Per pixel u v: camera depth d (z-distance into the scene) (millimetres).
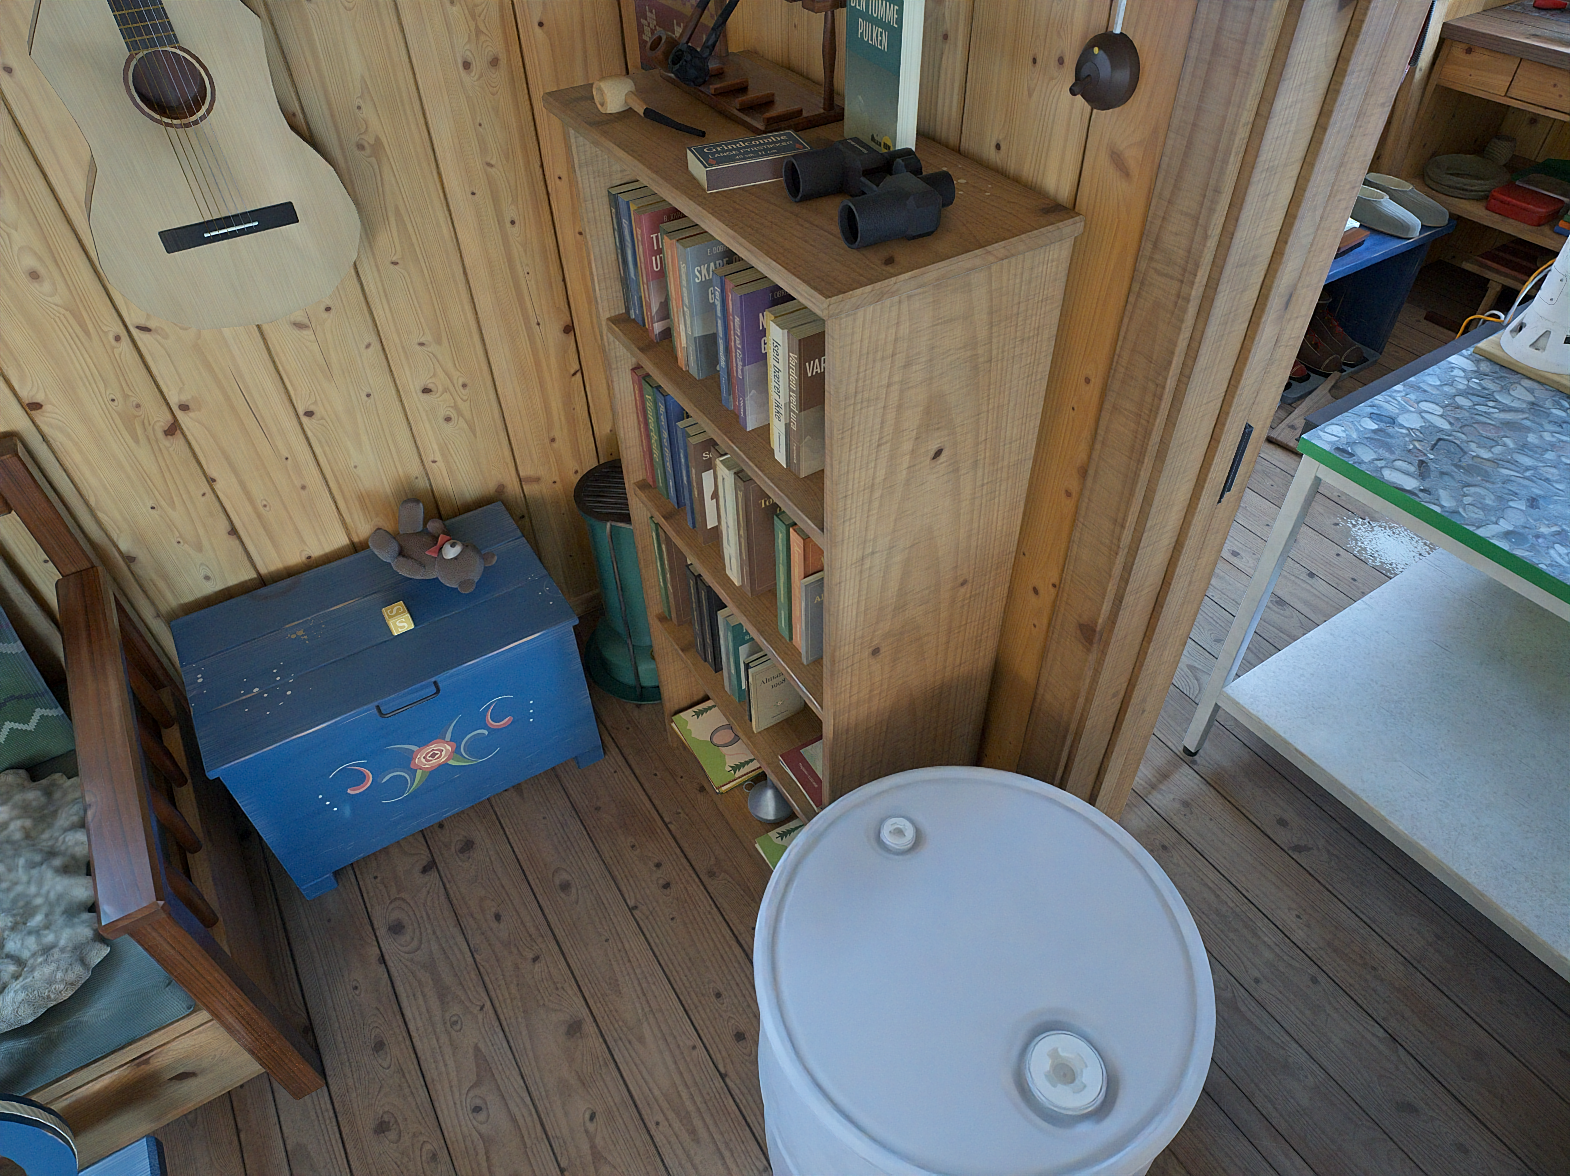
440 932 1849
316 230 1481
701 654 1763
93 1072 1376
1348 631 2031
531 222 1800
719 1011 1732
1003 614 1332
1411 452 1513
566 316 1948
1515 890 1615
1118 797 1612
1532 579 1340
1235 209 829
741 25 1367
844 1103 938
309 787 1731
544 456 2115
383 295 1738
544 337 1950
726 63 1253
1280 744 1858
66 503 1661
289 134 1396
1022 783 1188
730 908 1870
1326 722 1867
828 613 1133
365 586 1884
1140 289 927
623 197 1292
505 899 1894
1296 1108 1599
